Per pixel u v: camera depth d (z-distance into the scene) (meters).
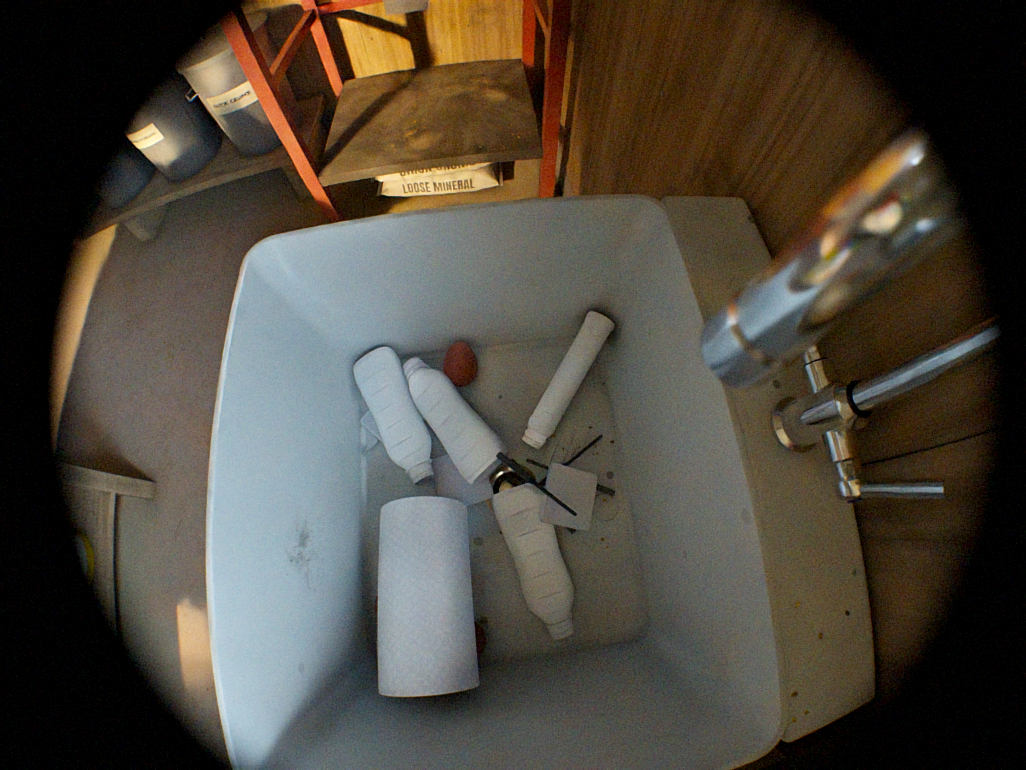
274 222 1.448
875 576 0.265
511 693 0.407
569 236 0.437
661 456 0.460
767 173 0.361
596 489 0.587
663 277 0.411
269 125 1.179
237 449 0.323
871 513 0.276
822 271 0.060
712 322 0.101
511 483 0.591
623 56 0.660
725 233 0.379
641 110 0.641
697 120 0.471
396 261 0.437
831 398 0.243
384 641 0.385
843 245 0.054
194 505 1.069
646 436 0.502
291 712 0.302
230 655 0.252
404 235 0.401
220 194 1.520
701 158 0.485
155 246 1.426
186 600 0.965
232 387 0.326
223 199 1.507
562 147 1.363
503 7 1.194
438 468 0.590
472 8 1.183
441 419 0.572
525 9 1.151
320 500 0.459
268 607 0.320
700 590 0.376
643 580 0.543
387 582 0.419
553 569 0.514
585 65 0.911
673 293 0.394
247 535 0.315
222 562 0.275
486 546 0.563
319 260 0.412
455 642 0.390
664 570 0.467
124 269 1.388
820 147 0.278
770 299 0.075
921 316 0.215
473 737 0.319
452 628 0.397
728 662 0.317
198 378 1.214
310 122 1.333
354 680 0.432
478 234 0.417
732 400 0.318
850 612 0.258
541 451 0.612
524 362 0.661
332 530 0.475
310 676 0.352
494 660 0.506
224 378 0.316
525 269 0.485
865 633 0.251
